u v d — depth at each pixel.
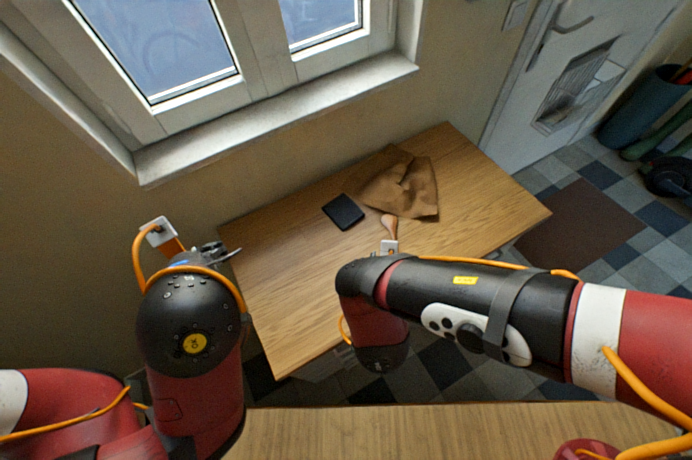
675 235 1.713
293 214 0.961
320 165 0.992
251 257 0.893
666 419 0.205
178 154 0.733
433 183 0.973
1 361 0.948
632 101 1.843
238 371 0.313
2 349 0.911
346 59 0.833
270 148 0.835
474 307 0.284
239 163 0.821
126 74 0.637
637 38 1.431
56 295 0.853
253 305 0.817
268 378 1.484
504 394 1.377
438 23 0.797
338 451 0.711
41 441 0.432
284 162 0.902
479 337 0.274
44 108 0.526
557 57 1.209
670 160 1.736
